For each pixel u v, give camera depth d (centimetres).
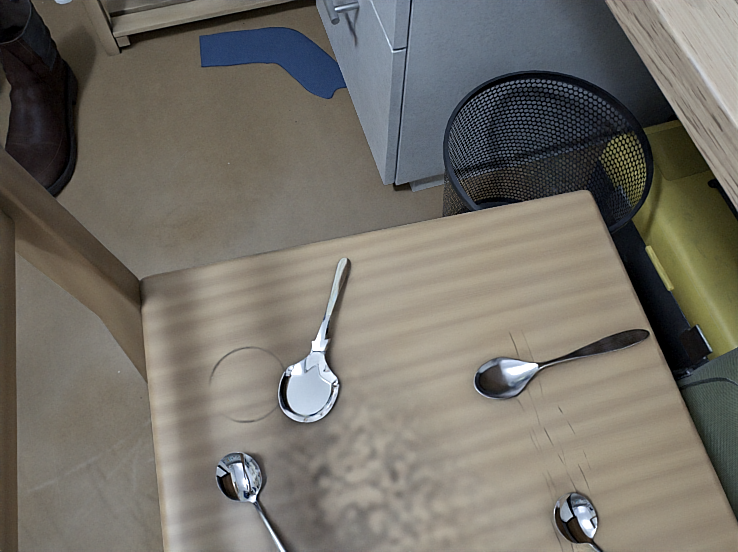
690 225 87.9
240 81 120.0
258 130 115.4
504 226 56.1
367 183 111.1
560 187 111.5
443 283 53.8
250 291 53.1
